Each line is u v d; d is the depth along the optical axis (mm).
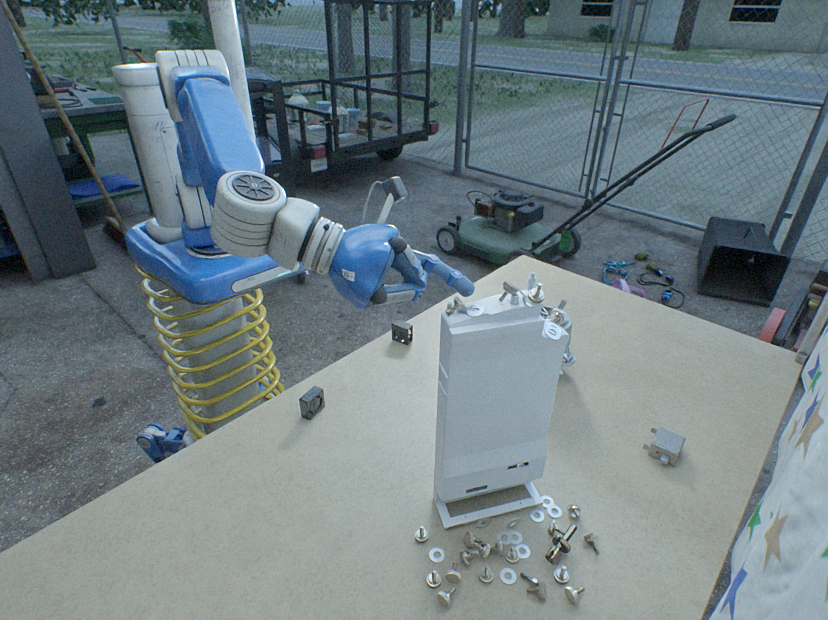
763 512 633
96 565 677
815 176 2854
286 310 2584
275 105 2367
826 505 366
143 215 3662
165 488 786
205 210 983
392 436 889
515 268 1465
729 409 967
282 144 2464
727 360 1101
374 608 637
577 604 646
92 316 2499
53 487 1629
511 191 3029
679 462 851
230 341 1321
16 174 2510
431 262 601
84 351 2253
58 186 2658
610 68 3412
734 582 527
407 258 540
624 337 1170
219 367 1328
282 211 519
